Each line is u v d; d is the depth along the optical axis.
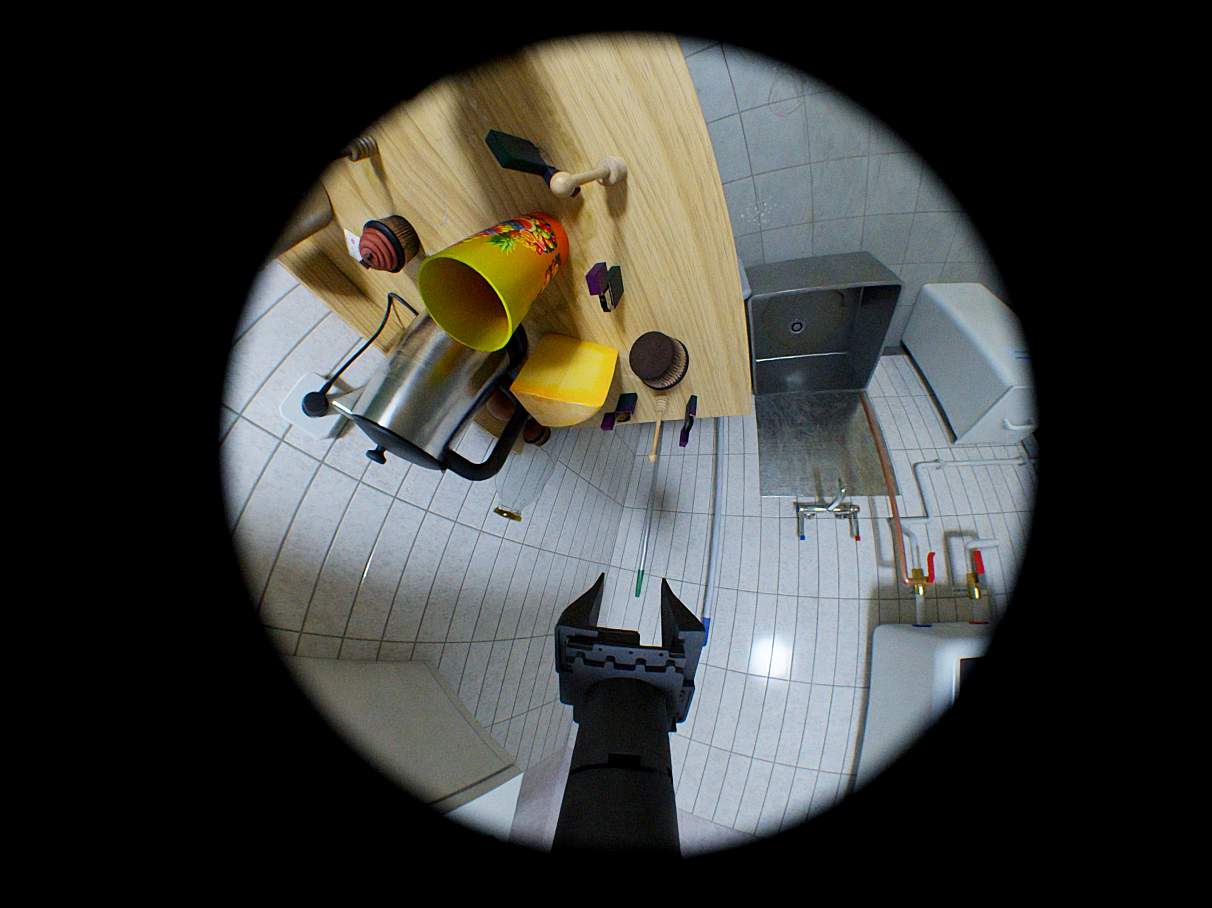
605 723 0.088
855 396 0.815
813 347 0.964
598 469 0.913
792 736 0.387
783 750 0.372
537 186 0.142
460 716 0.221
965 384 0.437
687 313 0.232
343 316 0.229
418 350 0.192
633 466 1.170
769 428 0.945
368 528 0.280
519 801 0.357
